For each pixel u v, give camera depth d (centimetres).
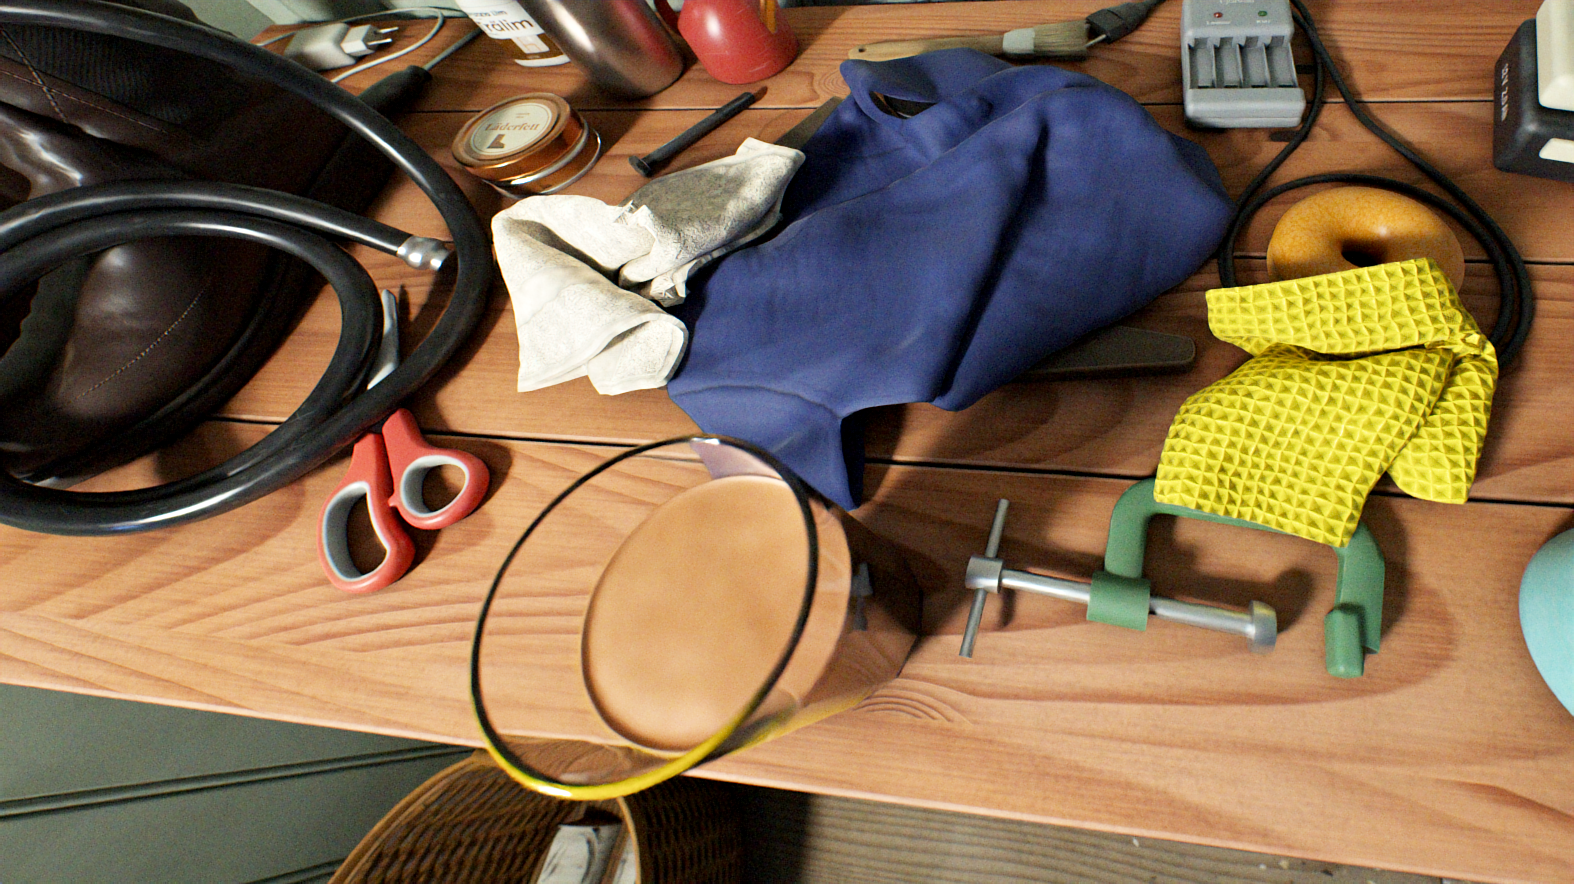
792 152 40.1
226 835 65.5
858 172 44.3
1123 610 26.3
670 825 75.2
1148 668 26.8
